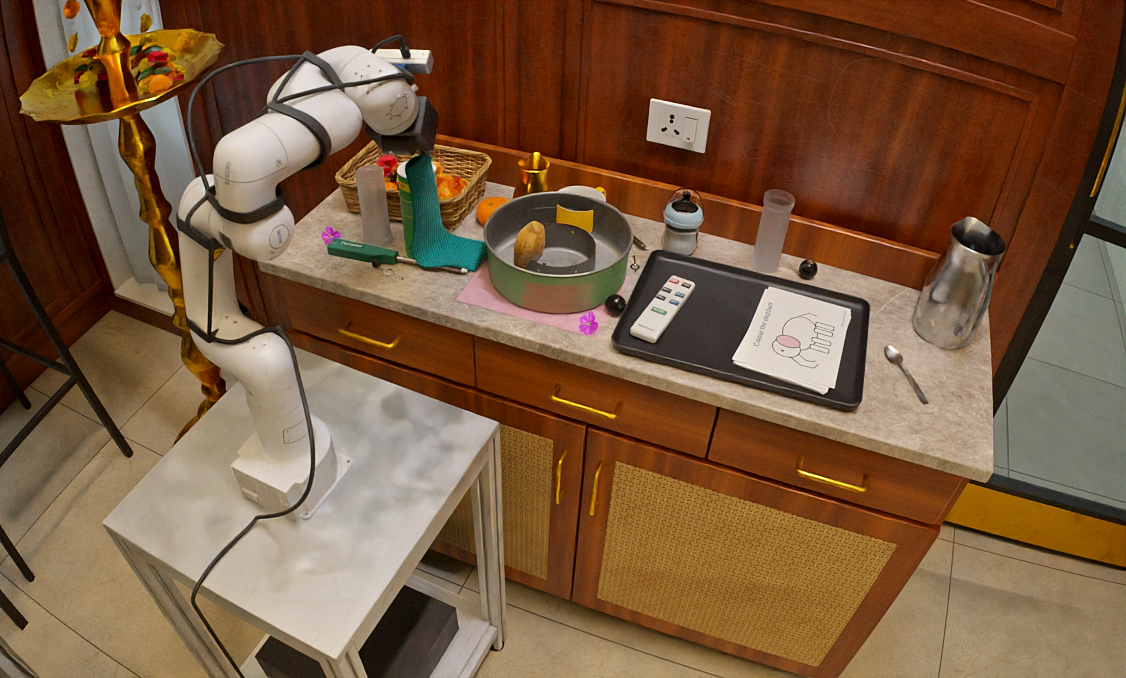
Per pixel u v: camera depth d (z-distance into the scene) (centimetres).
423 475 120.4
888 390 120.7
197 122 191.1
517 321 131.1
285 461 111.1
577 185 156.3
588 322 129.7
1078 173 116.6
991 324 141.8
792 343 126.3
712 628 164.9
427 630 156.5
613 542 157.8
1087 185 117.3
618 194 154.0
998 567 194.8
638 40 137.0
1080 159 114.9
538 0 138.1
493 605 163.1
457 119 162.6
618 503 149.0
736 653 168.4
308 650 100.1
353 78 97.8
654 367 123.7
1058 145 115.5
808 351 124.9
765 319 130.7
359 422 128.1
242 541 109.6
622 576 164.6
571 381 133.2
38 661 163.7
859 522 127.9
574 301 130.6
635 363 124.2
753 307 134.5
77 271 247.8
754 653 165.8
